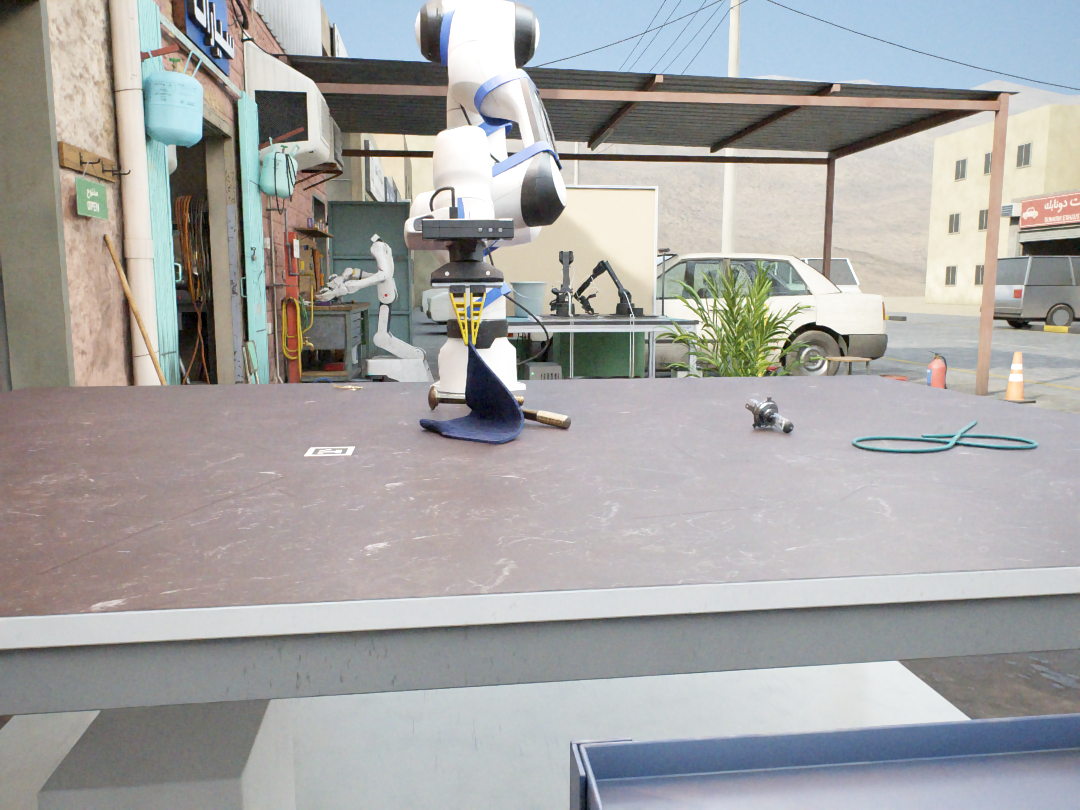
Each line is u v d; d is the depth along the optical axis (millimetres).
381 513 765
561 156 11032
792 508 783
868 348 9027
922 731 418
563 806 1348
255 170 6180
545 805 1351
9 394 1613
